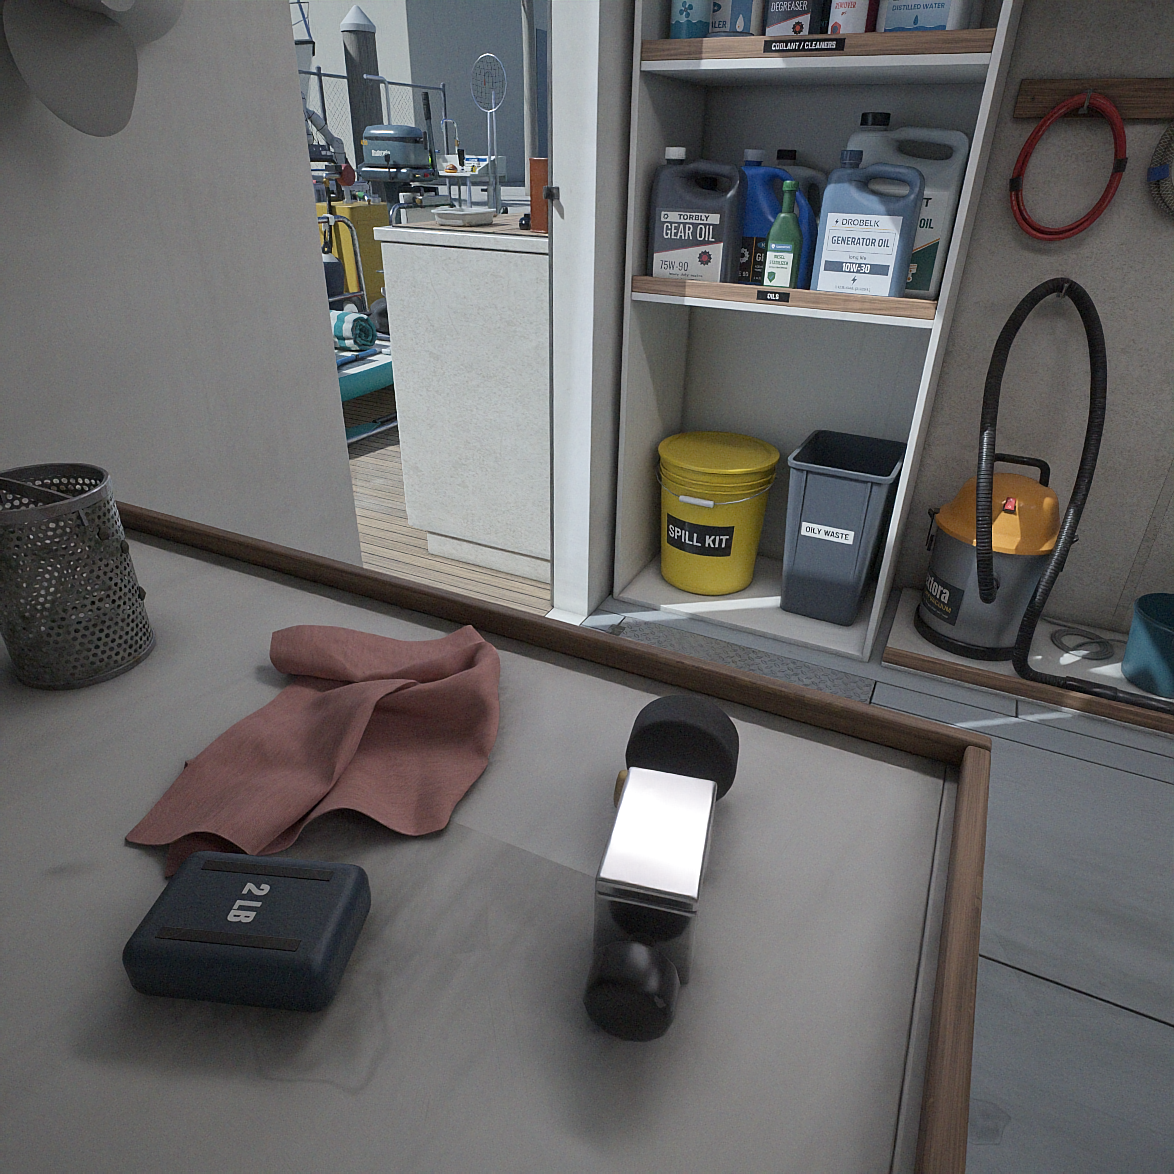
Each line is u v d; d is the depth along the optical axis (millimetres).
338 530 1156
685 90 1832
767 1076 273
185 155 820
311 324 1023
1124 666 1883
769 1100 266
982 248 1845
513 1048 279
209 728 429
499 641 510
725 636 2032
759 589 2222
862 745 427
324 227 3969
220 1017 286
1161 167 1604
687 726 358
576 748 420
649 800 322
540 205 1863
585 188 1634
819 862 356
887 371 2038
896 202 1616
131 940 284
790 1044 283
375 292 5272
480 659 436
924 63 1406
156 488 875
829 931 324
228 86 846
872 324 2007
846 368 2079
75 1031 281
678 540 2139
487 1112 260
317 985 278
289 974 276
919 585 2246
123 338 804
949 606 1934
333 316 3587
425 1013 289
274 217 935
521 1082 268
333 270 4024
